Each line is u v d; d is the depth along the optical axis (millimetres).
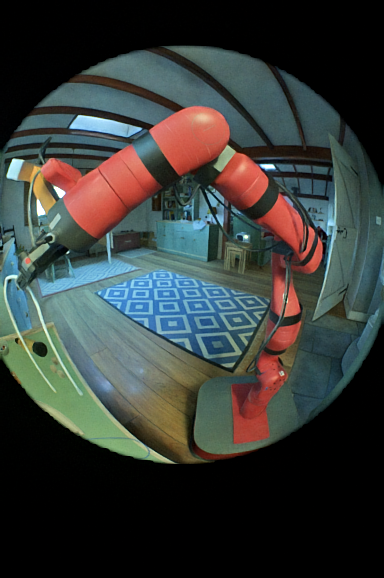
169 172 178
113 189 169
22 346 441
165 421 699
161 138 159
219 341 1420
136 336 1469
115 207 179
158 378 1034
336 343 1123
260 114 1712
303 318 1641
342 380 384
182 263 3651
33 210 2867
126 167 165
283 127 1914
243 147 3120
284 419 428
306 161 3515
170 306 2001
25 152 2049
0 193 2021
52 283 2382
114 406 757
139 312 1850
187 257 4090
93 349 1235
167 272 3103
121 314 1796
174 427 659
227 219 3717
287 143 2474
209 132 157
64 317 1607
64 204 162
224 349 1319
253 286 2549
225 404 590
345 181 1237
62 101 1088
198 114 148
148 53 673
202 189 257
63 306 1808
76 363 1043
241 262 3037
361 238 1452
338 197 1237
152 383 987
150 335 1496
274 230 262
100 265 3379
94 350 1226
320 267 3380
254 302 2069
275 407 517
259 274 3043
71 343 1248
